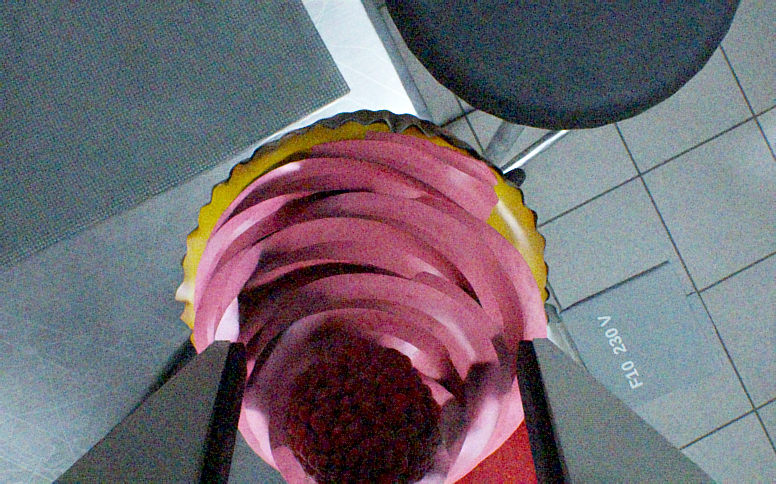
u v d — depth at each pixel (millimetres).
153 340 391
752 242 1349
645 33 711
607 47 710
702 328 532
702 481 102
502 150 867
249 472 394
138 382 391
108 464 105
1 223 368
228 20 370
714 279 1346
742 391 1348
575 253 1334
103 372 390
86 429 390
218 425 114
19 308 388
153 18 371
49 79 368
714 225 1346
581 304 544
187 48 370
